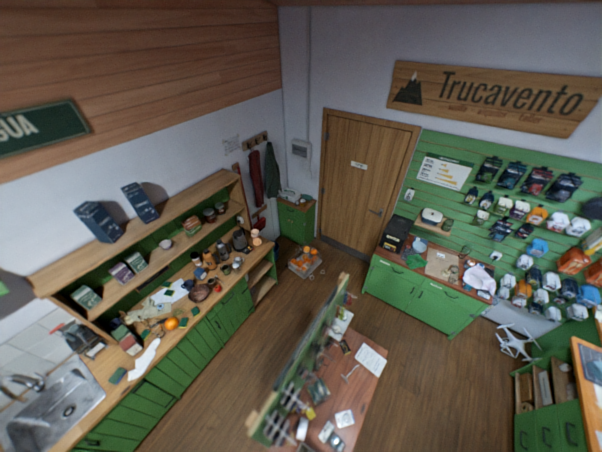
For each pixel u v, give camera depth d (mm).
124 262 1876
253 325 2869
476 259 2511
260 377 2466
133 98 1529
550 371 2168
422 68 1840
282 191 3389
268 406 1053
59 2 1141
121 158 1599
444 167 2165
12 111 1135
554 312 2297
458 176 2144
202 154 2115
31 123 1198
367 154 2541
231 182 2202
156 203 1928
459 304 2349
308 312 2989
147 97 1592
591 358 1786
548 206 1915
